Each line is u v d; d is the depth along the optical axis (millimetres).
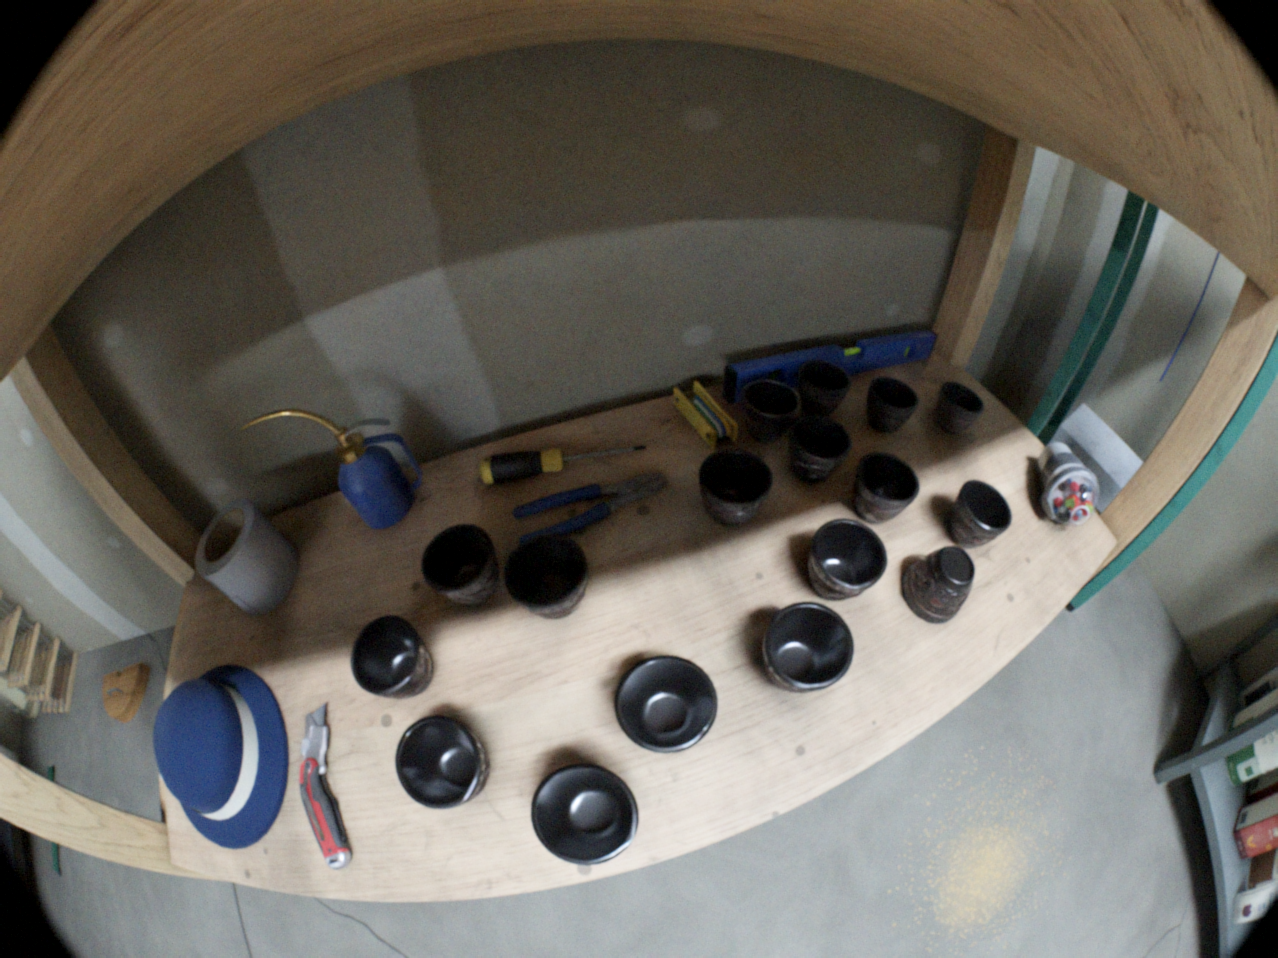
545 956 315
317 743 280
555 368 564
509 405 580
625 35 213
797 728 313
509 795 282
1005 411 605
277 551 388
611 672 355
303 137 229
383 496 431
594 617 390
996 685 513
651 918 359
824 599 391
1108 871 218
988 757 441
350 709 318
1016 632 340
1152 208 277
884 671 338
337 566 426
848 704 322
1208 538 380
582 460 522
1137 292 457
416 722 269
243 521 351
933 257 604
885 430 533
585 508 474
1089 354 569
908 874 355
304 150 240
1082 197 488
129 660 480
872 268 593
